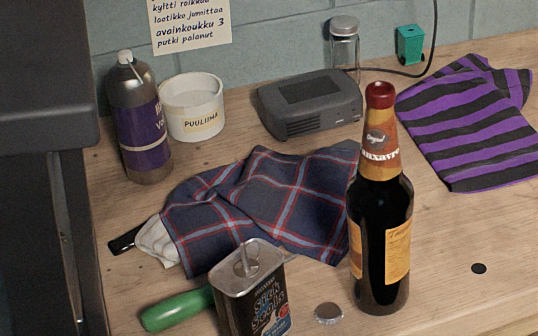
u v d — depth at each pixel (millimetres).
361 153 689
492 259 878
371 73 1195
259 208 882
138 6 1013
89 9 984
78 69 620
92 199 940
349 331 789
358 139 1056
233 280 701
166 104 1001
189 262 837
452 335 828
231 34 1102
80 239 682
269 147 1037
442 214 938
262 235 883
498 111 1093
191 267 837
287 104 1039
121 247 864
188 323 788
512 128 1073
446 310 815
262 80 1174
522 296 840
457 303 824
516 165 997
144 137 918
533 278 856
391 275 760
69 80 603
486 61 1227
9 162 581
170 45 1069
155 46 1060
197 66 1110
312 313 807
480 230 917
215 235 859
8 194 597
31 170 594
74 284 780
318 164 950
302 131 1043
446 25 1258
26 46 639
